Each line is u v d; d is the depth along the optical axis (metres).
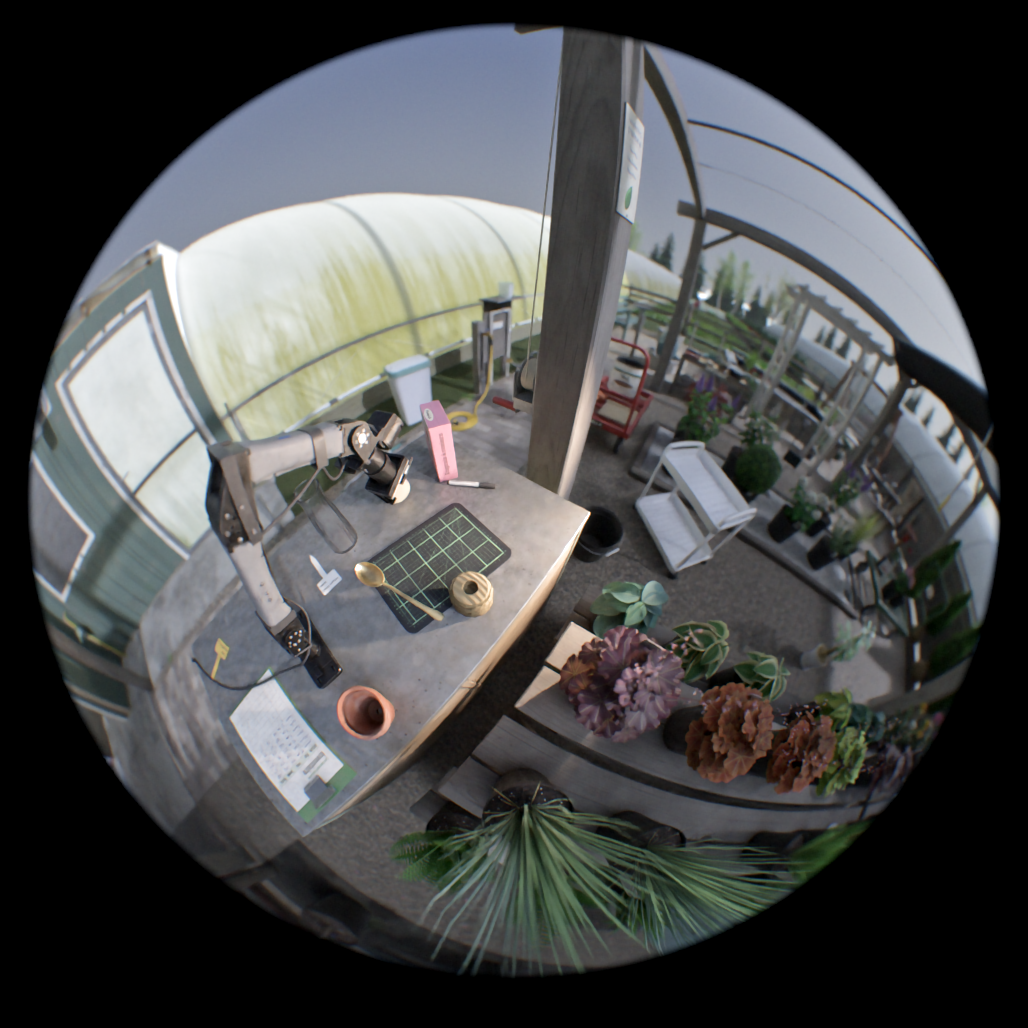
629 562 1.614
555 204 0.329
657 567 1.590
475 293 2.996
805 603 1.315
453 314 2.913
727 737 0.268
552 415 0.738
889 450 2.101
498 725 0.495
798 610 1.289
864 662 0.764
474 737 0.964
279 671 0.376
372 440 0.453
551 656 0.612
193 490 1.250
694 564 1.601
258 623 0.444
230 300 1.030
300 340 1.683
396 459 0.602
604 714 0.346
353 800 0.293
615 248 0.374
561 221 0.356
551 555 0.632
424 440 0.885
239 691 0.318
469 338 3.261
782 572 1.520
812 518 1.265
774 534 1.646
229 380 1.292
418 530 0.656
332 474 1.998
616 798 0.353
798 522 1.399
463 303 2.933
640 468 2.106
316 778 0.246
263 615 0.301
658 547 1.602
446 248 2.467
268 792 0.175
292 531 1.614
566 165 0.244
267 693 0.340
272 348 1.504
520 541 0.653
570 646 0.629
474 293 2.984
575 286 0.457
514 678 1.172
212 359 1.102
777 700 0.624
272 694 0.343
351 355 2.168
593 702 0.363
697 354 2.850
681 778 0.360
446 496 0.732
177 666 0.694
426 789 0.750
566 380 0.638
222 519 0.205
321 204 1.494
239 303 1.107
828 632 1.100
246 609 0.457
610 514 1.554
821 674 0.897
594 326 0.502
